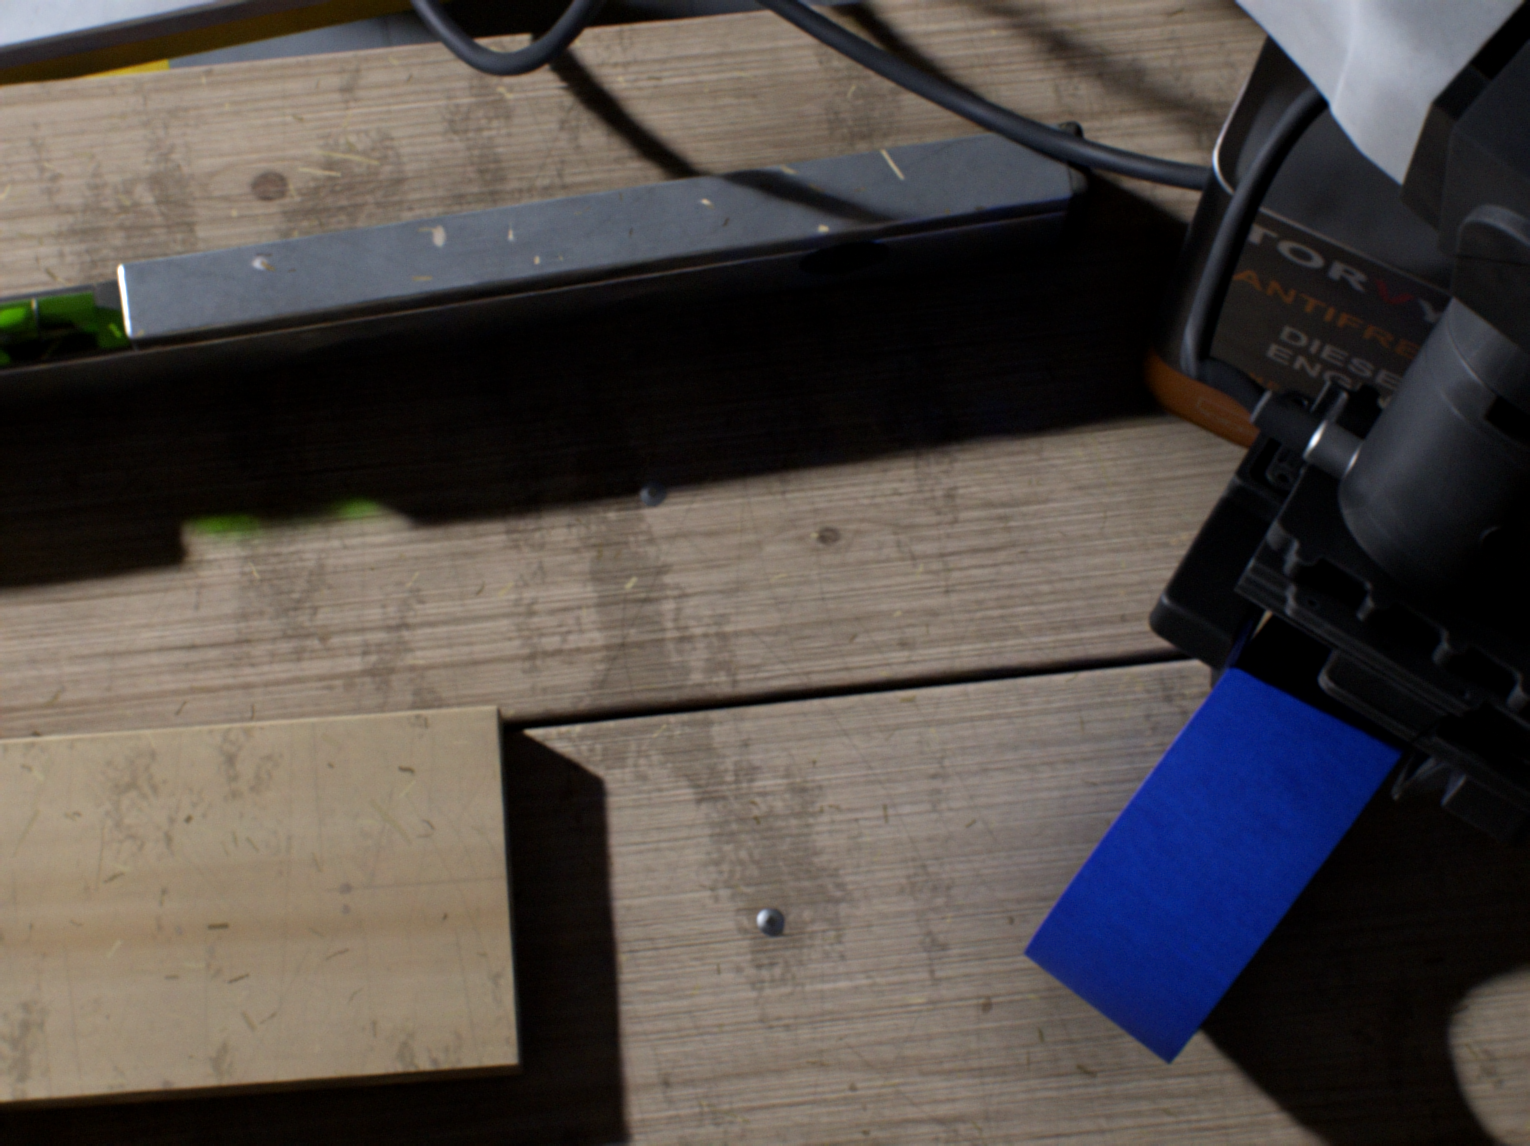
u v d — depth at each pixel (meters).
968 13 1.249
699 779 1.195
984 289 1.230
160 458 1.215
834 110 1.242
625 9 1.804
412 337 1.212
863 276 1.226
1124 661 1.210
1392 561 0.998
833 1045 1.179
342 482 1.214
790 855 1.191
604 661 1.203
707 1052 1.178
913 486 1.216
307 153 1.236
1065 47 1.247
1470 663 0.994
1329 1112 1.176
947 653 1.205
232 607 1.205
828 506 1.214
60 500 1.211
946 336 1.226
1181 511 1.215
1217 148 1.038
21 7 1.274
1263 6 0.924
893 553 1.211
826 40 1.203
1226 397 1.185
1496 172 0.875
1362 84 0.898
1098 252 1.233
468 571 1.208
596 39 1.246
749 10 1.804
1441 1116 1.177
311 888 1.168
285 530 1.210
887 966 1.184
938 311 1.228
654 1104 1.174
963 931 1.187
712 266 1.193
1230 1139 1.174
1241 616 1.006
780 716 1.200
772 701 1.210
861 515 1.214
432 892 1.169
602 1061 1.177
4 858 1.169
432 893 1.169
